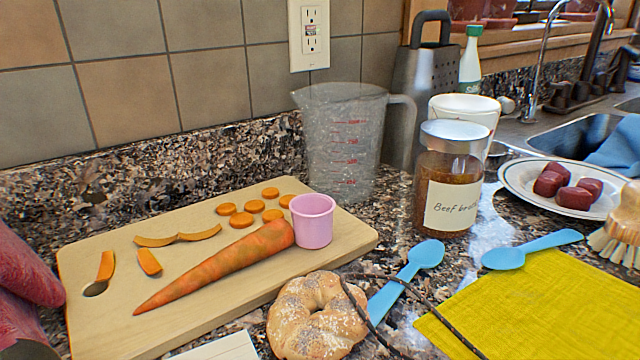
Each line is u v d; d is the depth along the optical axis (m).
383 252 0.420
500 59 0.822
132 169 0.465
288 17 0.516
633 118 0.835
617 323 0.320
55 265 0.409
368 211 0.499
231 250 0.359
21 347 0.249
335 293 0.322
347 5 0.563
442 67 0.554
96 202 0.455
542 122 0.814
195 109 0.493
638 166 0.771
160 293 0.327
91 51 0.404
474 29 0.620
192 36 0.457
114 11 0.403
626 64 1.011
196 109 0.494
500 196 0.529
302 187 0.526
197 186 0.523
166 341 0.298
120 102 0.439
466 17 0.778
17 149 0.399
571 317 0.329
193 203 0.527
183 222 0.450
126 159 0.456
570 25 0.978
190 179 0.513
